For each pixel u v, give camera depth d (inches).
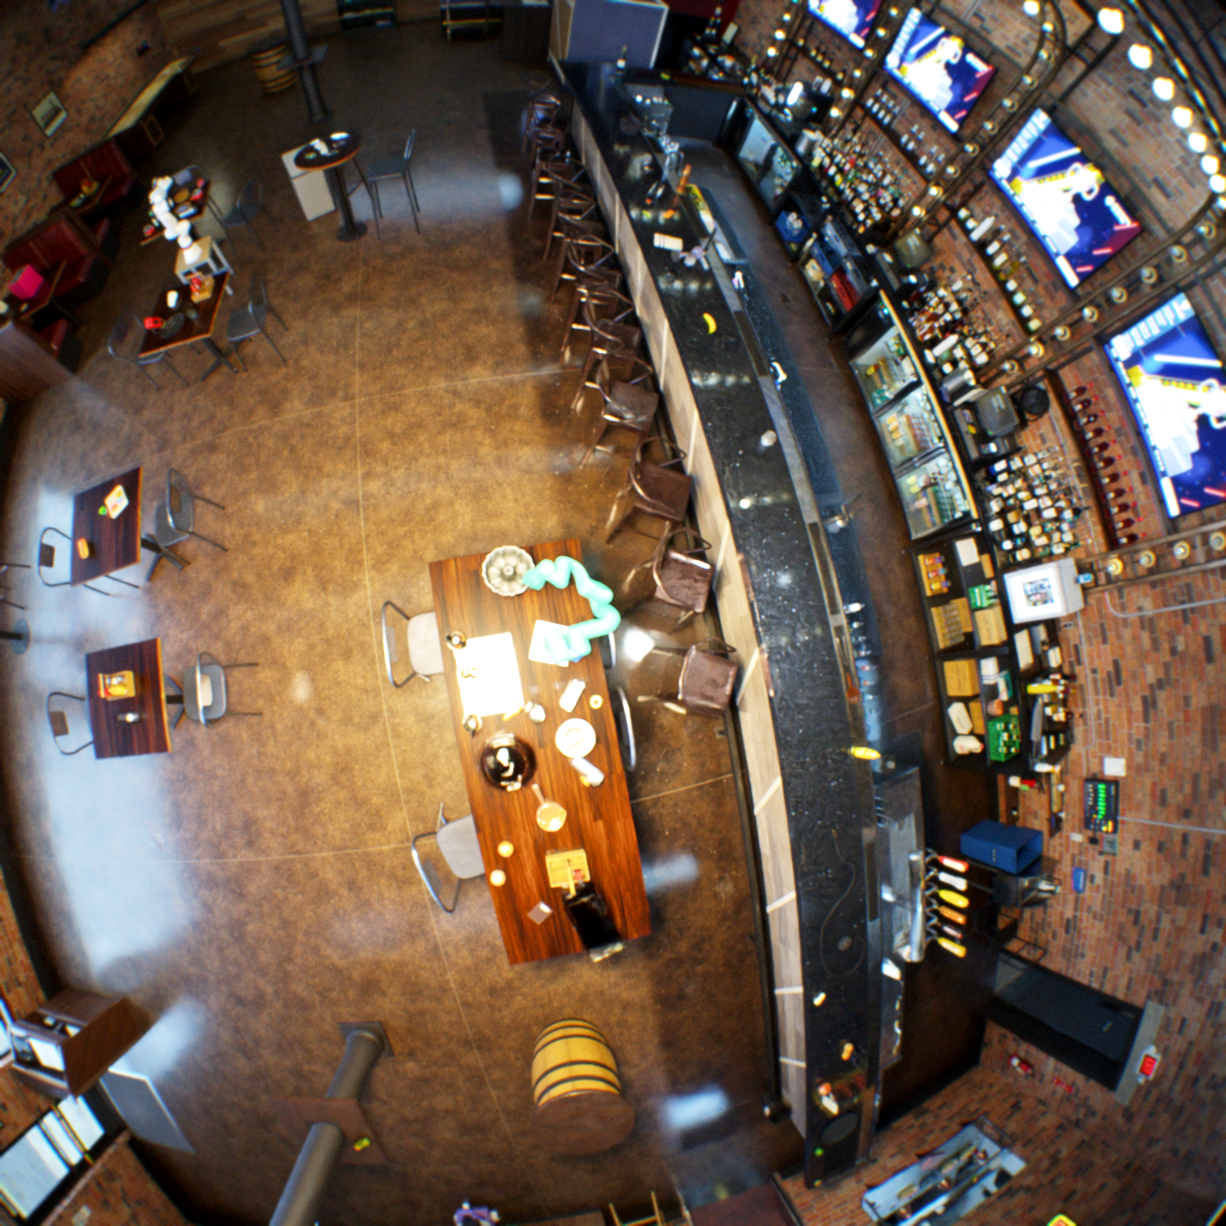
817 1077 84.72
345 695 124.86
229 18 127.02
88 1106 66.81
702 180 178.45
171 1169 74.31
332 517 131.45
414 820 122.43
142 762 110.88
